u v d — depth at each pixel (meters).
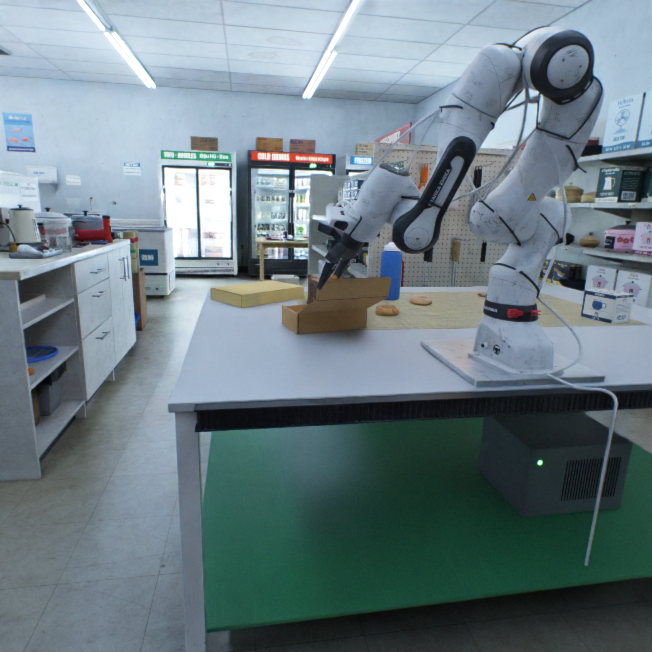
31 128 7.467
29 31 5.303
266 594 1.164
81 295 2.497
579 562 1.302
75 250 2.631
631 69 3.707
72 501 1.873
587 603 1.454
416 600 1.159
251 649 1.270
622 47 3.793
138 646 1.269
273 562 1.269
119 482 2.009
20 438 1.963
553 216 1.052
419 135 8.217
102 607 1.388
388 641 1.306
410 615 1.392
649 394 1.024
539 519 1.481
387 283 1.305
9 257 2.179
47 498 1.887
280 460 1.780
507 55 0.870
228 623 1.080
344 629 1.339
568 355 1.242
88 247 2.823
